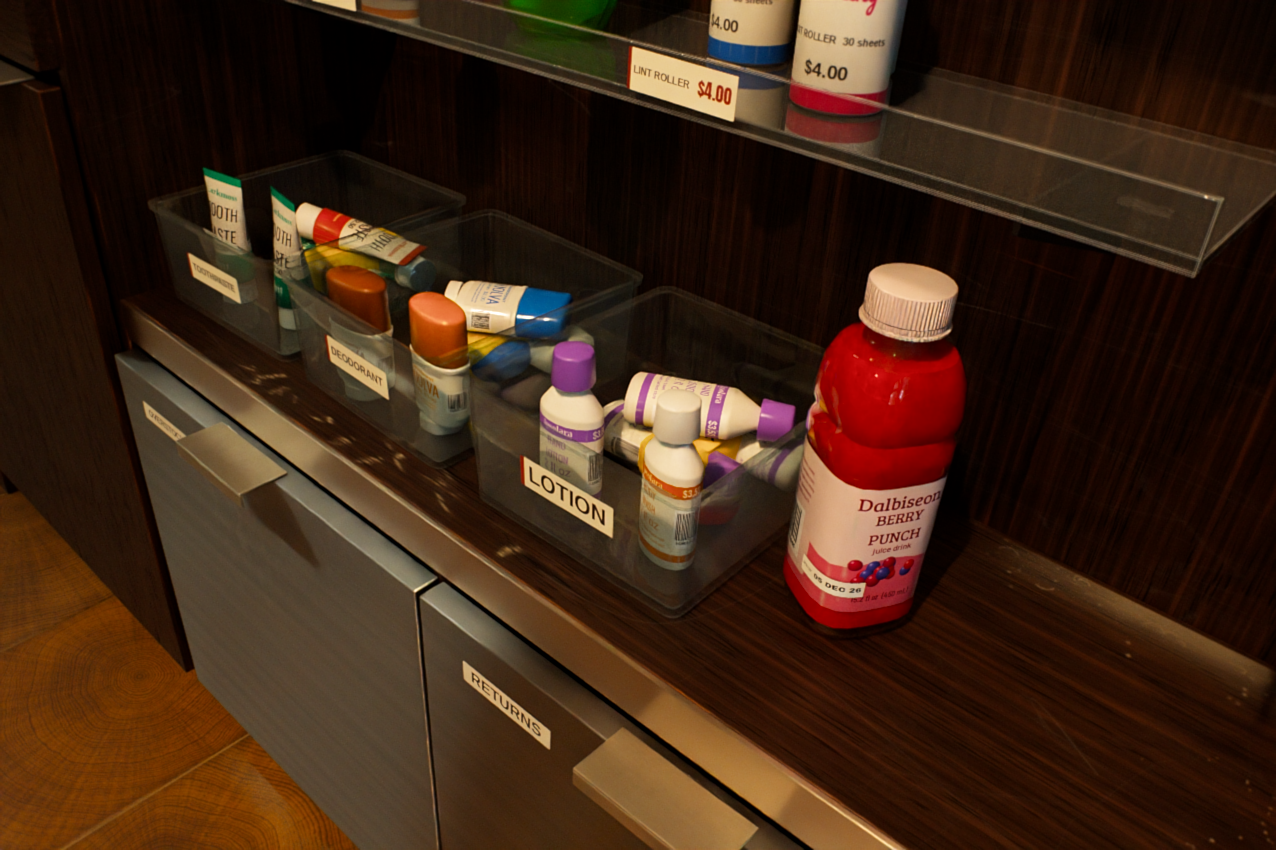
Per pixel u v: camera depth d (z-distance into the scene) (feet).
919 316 1.474
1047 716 1.653
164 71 2.557
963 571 1.952
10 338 3.406
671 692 1.659
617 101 2.320
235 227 2.581
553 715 1.840
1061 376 1.847
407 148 2.927
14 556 4.425
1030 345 1.866
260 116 2.808
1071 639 1.807
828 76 1.443
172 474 2.790
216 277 2.496
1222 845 1.455
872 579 1.695
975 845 1.442
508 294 2.399
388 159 3.011
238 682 3.120
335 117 2.989
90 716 3.720
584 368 1.865
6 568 4.357
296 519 2.305
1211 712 1.673
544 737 1.893
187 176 2.719
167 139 2.636
